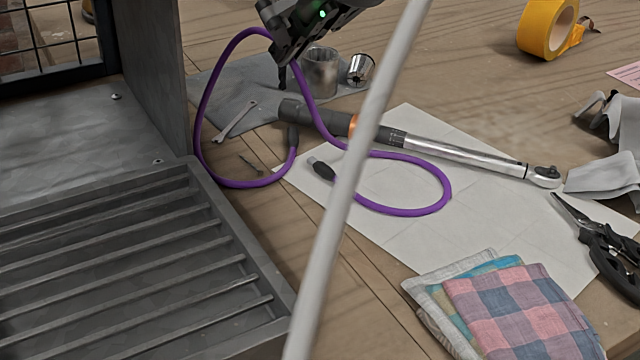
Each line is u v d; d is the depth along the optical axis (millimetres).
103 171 613
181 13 938
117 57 765
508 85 796
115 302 455
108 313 471
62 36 862
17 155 629
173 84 568
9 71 2019
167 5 515
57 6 946
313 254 112
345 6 495
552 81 810
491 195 610
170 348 448
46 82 735
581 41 916
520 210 594
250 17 935
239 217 521
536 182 621
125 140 657
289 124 701
